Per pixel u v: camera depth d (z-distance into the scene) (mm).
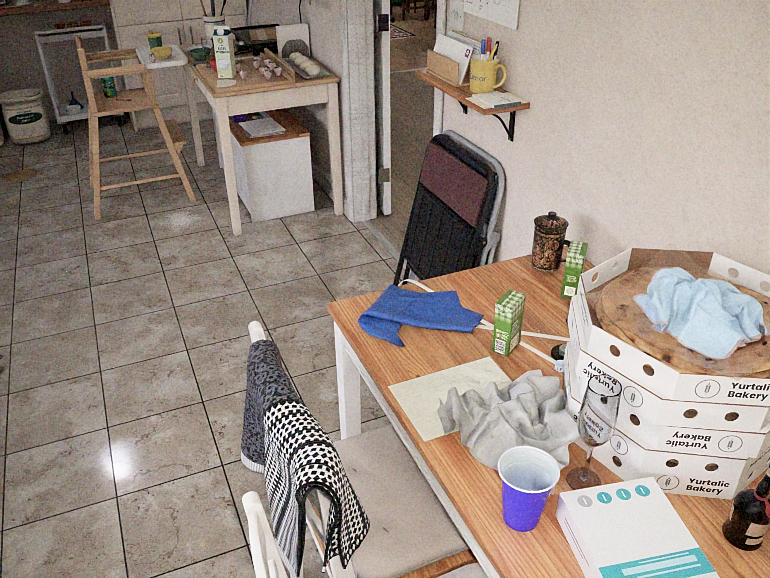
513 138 2024
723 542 1048
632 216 1623
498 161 2120
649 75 1470
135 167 4268
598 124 1661
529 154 1966
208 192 3936
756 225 1301
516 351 1464
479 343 1489
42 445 2244
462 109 2269
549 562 1024
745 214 1320
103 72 3343
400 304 1606
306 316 2871
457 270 2264
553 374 1398
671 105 1432
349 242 3414
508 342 1429
